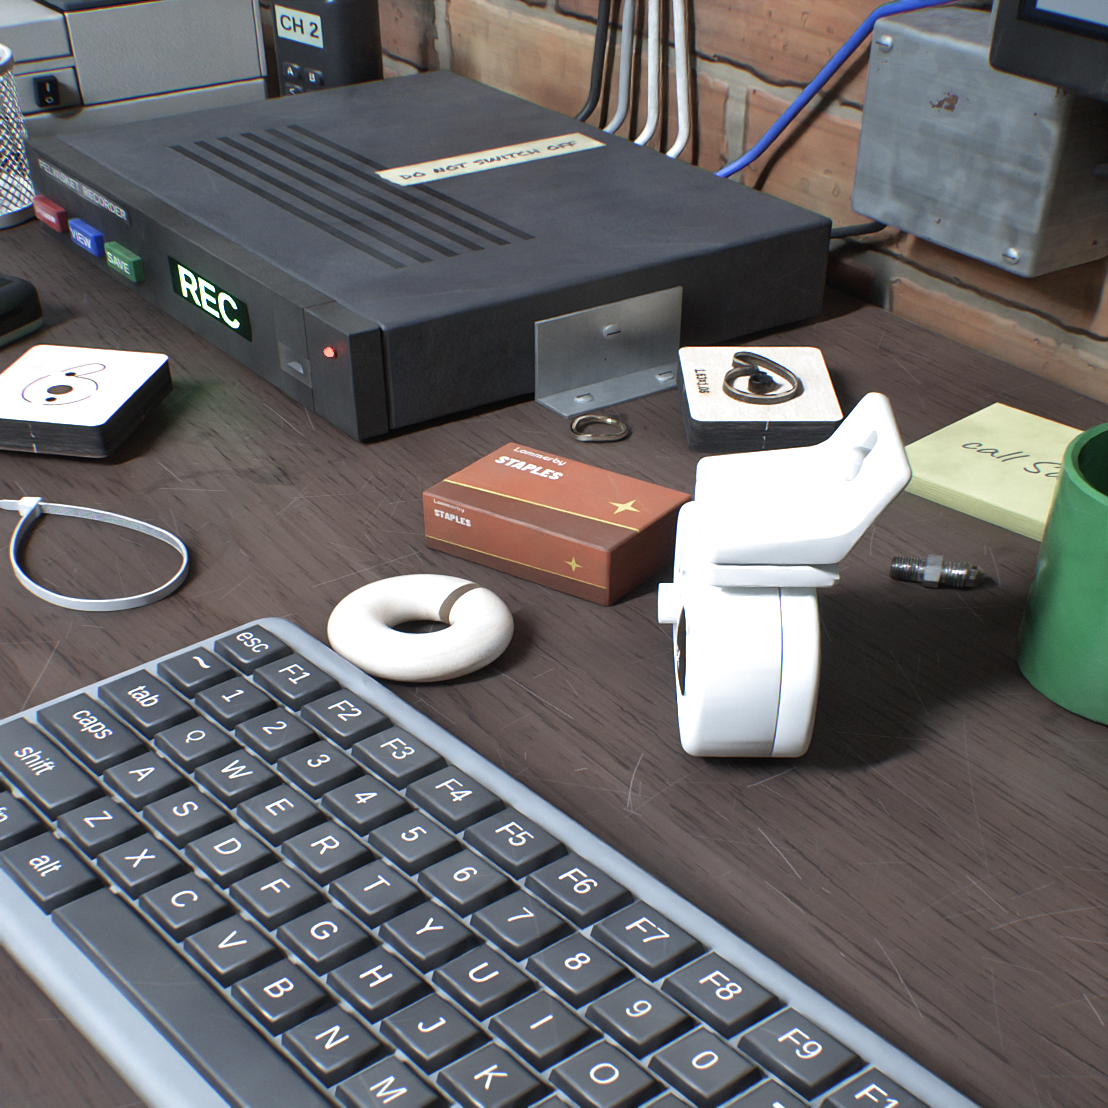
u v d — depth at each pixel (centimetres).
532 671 57.3
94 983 43.9
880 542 64.3
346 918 44.7
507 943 44.0
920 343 79.0
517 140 86.3
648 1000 42.1
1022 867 49.3
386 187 80.6
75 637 59.0
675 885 48.6
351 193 79.9
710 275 75.2
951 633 59.2
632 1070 40.4
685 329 76.4
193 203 78.9
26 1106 42.1
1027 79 65.0
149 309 82.3
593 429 71.9
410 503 66.7
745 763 53.2
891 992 45.2
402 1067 40.7
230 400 74.2
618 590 60.6
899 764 53.2
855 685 56.7
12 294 78.1
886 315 81.6
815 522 48.3
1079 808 51.4
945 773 52.8
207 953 43.9
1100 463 54.8
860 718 55.2
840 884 48.7
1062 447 68.7
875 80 71.1
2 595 61.3
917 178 71.6
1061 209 67.7
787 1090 39.8
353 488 67.7
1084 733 54.5
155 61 100.9
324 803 49.0
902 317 82.6
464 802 48.3
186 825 47.9
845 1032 41.8
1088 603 52.2
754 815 51.2
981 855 49.7
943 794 52.0
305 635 56.0
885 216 74.0
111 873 46.8
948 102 68.5
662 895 45.8
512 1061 40.7
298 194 79.8
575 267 72.5
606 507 61.2
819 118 81.3
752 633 49.0
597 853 47.2
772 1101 39.5
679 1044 41.0
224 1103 40.6
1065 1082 42.7
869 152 73.1
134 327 80.6
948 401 74.1
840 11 77.3
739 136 86.2
